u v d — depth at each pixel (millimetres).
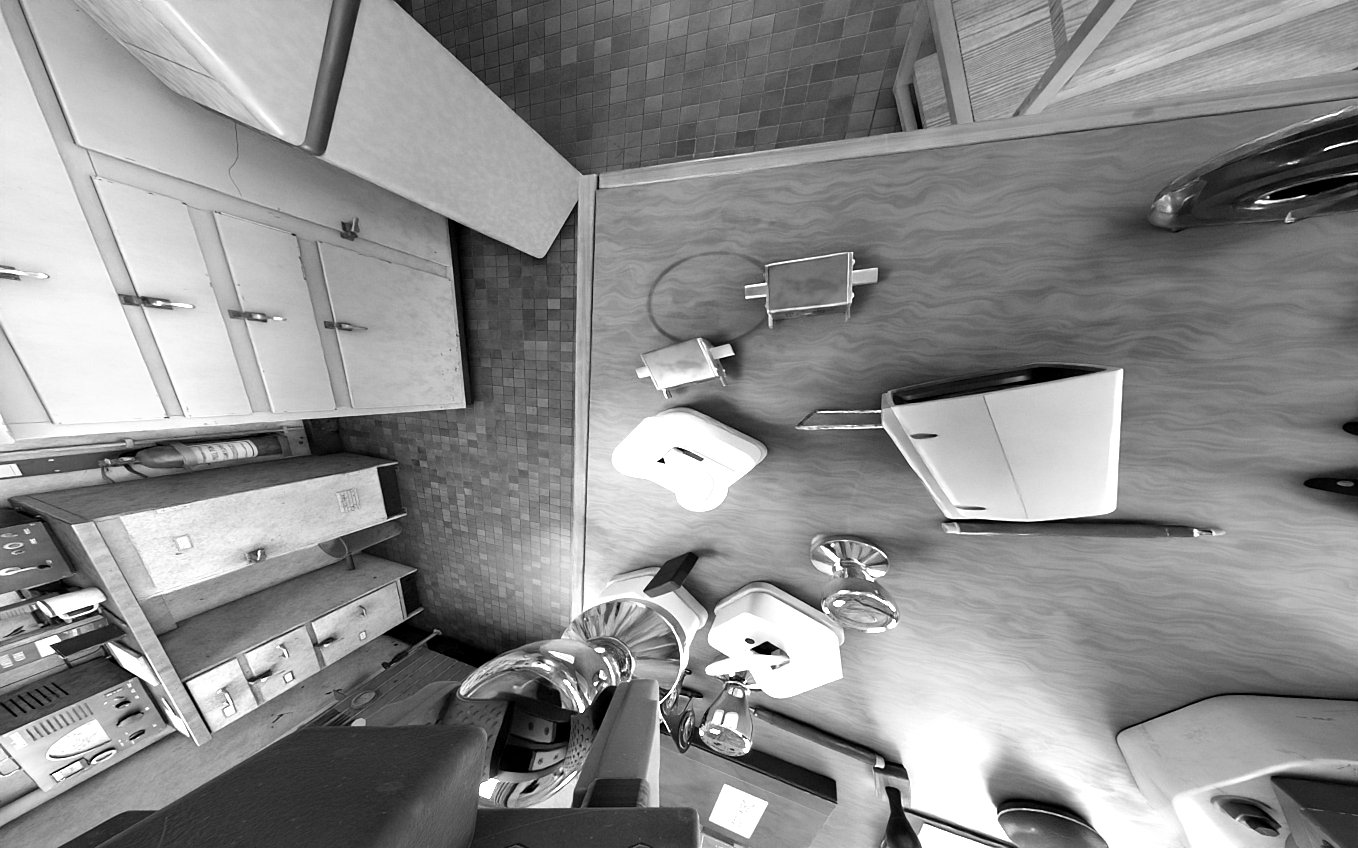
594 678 99
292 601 1701
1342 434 185
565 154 1083
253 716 1645
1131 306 195
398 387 1183
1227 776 212
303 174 865
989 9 566
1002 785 309
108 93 624
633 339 294
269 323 874
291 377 934
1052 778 293
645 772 69
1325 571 203
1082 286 199
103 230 656
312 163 875
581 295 298
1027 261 203
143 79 650
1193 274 185
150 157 675
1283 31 488
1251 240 175
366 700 1639
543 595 1743
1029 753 292
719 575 338
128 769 1412
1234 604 220
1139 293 193
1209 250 180
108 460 1210
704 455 251
